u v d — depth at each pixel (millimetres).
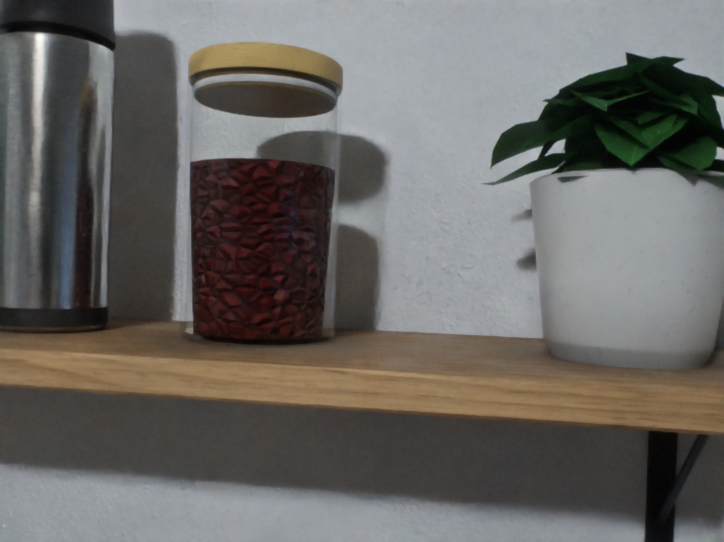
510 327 549
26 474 618
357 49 568
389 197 565
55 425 613
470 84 554
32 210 453
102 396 606
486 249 552
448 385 337
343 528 572
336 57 571
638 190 372
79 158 464
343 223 571
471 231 554
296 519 578
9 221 455
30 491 618
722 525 524
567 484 543
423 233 560
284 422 580
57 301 458
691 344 384
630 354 384
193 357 369
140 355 369
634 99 408
